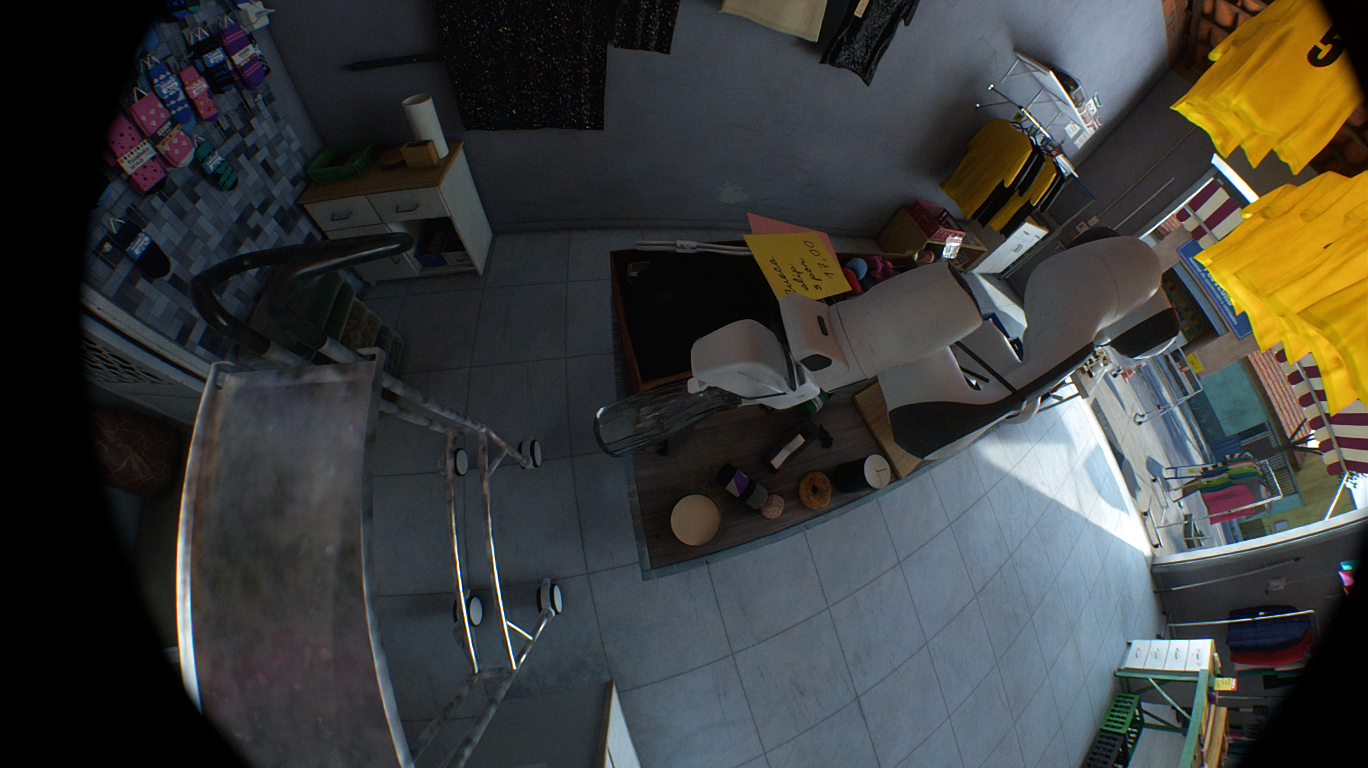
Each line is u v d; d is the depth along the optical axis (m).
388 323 1.063
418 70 0.739
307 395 0.230
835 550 1.189
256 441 0.170
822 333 0.274
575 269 1.568
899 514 1.359
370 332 0.829
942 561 1.265
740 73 1.230
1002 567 1.313
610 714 0.503
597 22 0.860
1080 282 0.248
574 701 0.549
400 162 0.854
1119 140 1.933
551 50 0.885
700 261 0.639
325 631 0.131
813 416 0.791
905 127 1.692
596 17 0.844
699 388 0.346
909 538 1.299
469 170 1.164
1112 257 0.235
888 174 2.033
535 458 0.949
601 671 0.720
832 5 1.020
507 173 1.273
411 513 0.765
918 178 2.134
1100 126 1.899
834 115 1.536
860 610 1.058
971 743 0.722
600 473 1.104
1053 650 1.045
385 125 0.822
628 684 0.718
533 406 1.148
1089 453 2.168
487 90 0.905
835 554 1.178
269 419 0.190
